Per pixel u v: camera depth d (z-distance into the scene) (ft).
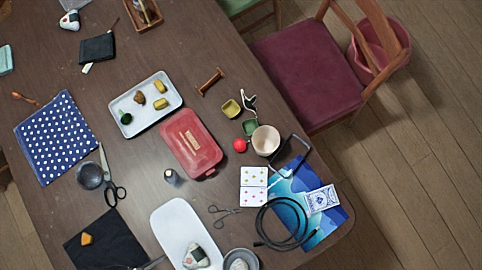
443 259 6.218
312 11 7.321
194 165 3.957
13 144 4.200
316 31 5.496
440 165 6.606
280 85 5.292
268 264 3.892
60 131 4.211
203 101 4.300
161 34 4.498
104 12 4.583
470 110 6.844
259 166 4.128
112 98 4.317
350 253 6.276
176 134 4.030
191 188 4.078
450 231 6.331
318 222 3.986
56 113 4.258
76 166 4.137
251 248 3.931
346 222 3.984
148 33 4.504
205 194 4.063
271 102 4.292
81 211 4.022
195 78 4.364
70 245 3.931
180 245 3.913
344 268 6.220
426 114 6.828
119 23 4.542
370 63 4.943
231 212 4.018
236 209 4.015
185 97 4.312
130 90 4.265
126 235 3.961
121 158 4.156
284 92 5.269
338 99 5.252
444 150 6.669
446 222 6.367
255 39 7.181
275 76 5.323
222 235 3.964
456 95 6.915
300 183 4.082
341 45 7.149
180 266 3.853
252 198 4.026
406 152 6.667
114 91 4.337
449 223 6.362
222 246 3.938
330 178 4.093
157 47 4.459
